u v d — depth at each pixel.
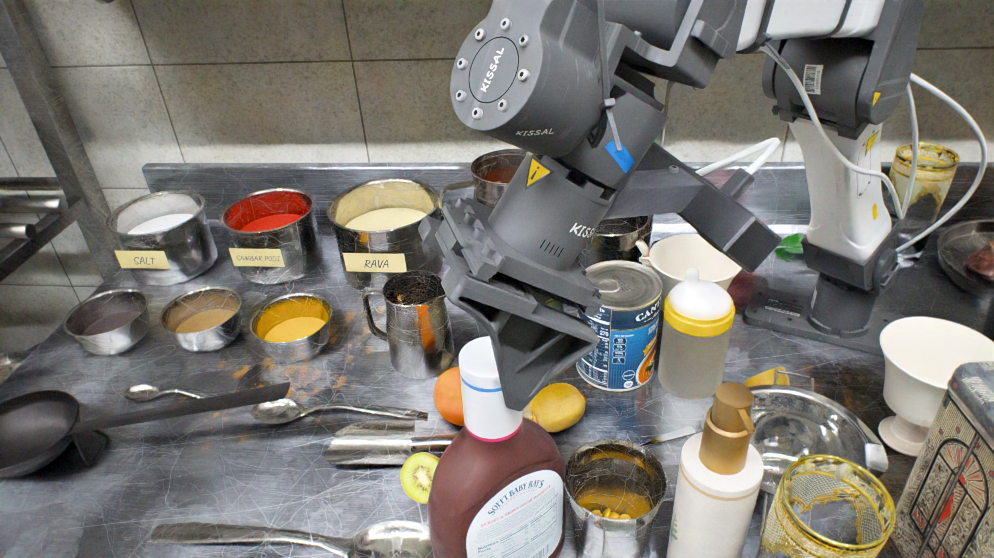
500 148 1.013
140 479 0.687
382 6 0.917
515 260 0.373
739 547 0.506
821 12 0.449
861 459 0.598
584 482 0.570
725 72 0.915
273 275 0.949
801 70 0.537
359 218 0.969
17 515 0.659
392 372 0.797
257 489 0.669
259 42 0.965
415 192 0.977
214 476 0.685
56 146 1.023
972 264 0.888
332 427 0.731
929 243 0.956
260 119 1.032
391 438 0.701
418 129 1.011
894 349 0.654
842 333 0.781
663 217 1.018
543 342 0.413
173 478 0.686
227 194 1.083
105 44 0.993
